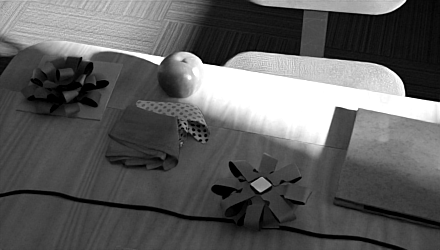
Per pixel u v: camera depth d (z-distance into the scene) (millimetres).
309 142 1355
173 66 1386
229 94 1443
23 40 2749
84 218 1237
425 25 2809
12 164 1319
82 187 1283
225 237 1210
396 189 1257
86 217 1238
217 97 1437
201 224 1228
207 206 1254
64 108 1413
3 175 1301
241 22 2822
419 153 1313
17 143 1354
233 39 2752
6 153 1337
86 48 1539
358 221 1232
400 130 1352
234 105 1422
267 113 1407
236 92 1447
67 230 1220
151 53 2698
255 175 1225
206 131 1368
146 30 2789
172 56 1406
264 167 1240
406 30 2788
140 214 1242
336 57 2682
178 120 1337
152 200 1263
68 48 1539
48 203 1259
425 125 1361
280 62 1969
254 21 2826
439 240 1206
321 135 1368
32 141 1357
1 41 2745
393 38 2756
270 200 1187
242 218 1209
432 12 2864
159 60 1513
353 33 2776
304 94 1443
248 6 2891
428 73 2622
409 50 2708
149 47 2721
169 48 2717
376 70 1950
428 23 2817
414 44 2732
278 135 1368
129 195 1270
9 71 1490
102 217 1238
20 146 1349
